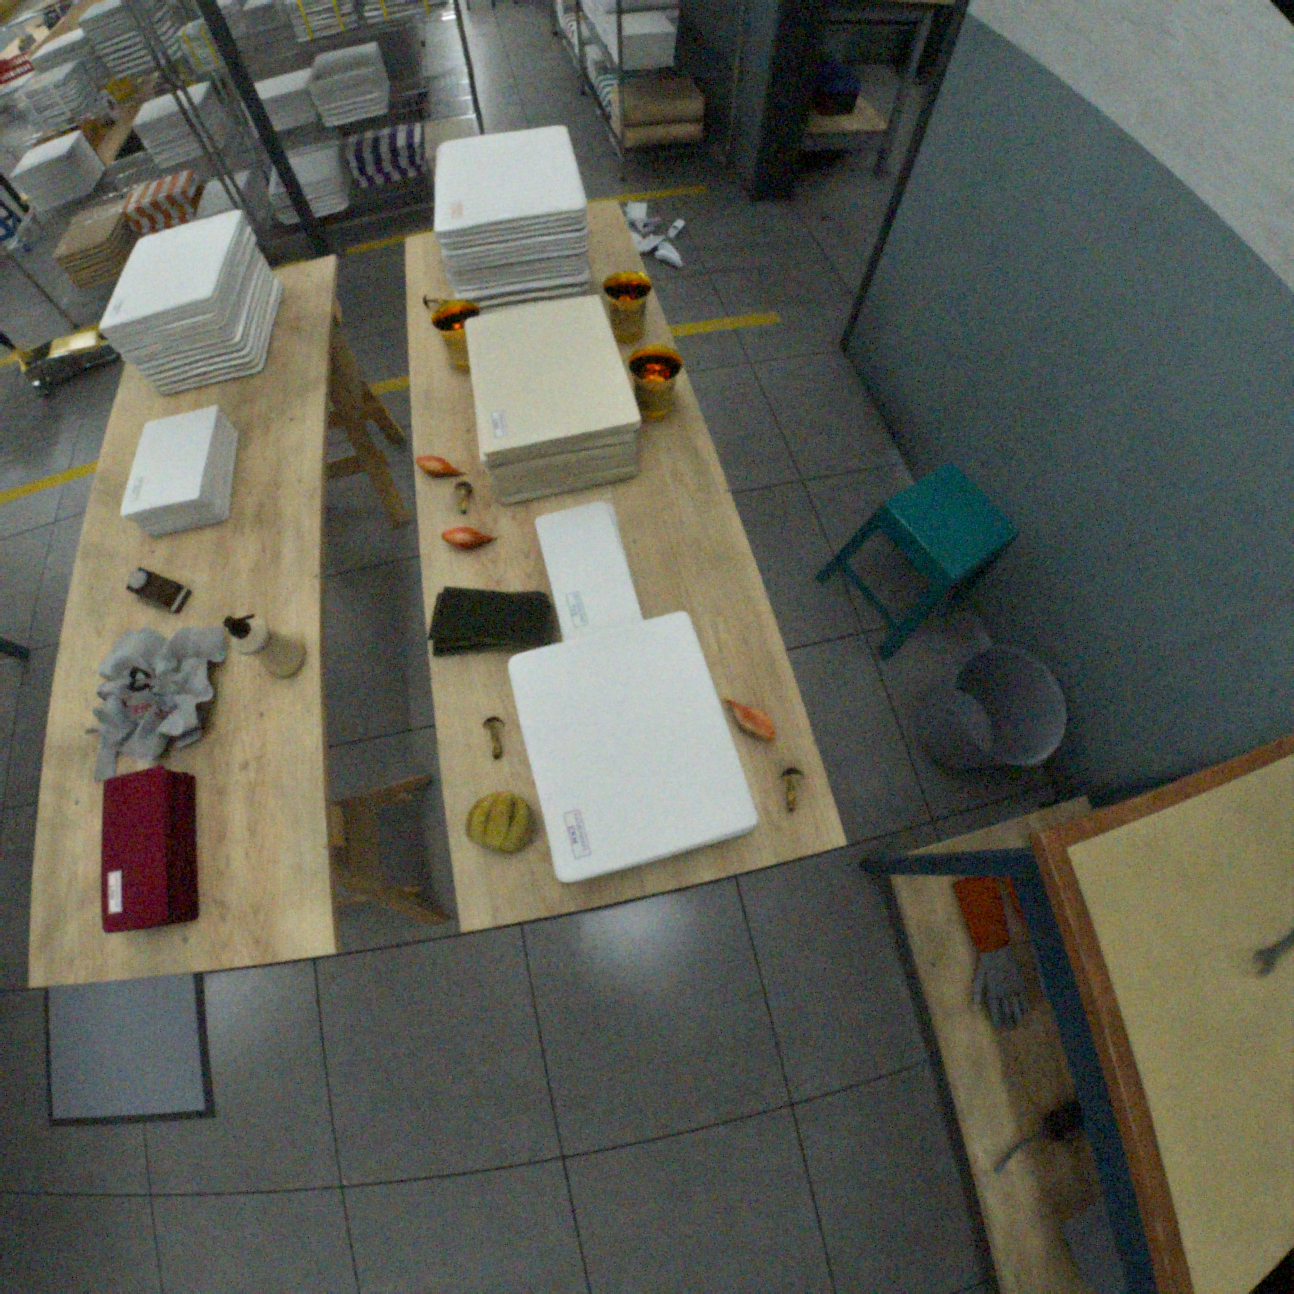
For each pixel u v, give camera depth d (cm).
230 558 107.3
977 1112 110.0
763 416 211.8
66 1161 124.1
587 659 82.7
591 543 94.9
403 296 246.5
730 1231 119.6
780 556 189.0
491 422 97.1
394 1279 116.1
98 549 109.9
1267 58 60.7
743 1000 140.9
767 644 96.9
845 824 156.7
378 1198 123.9
